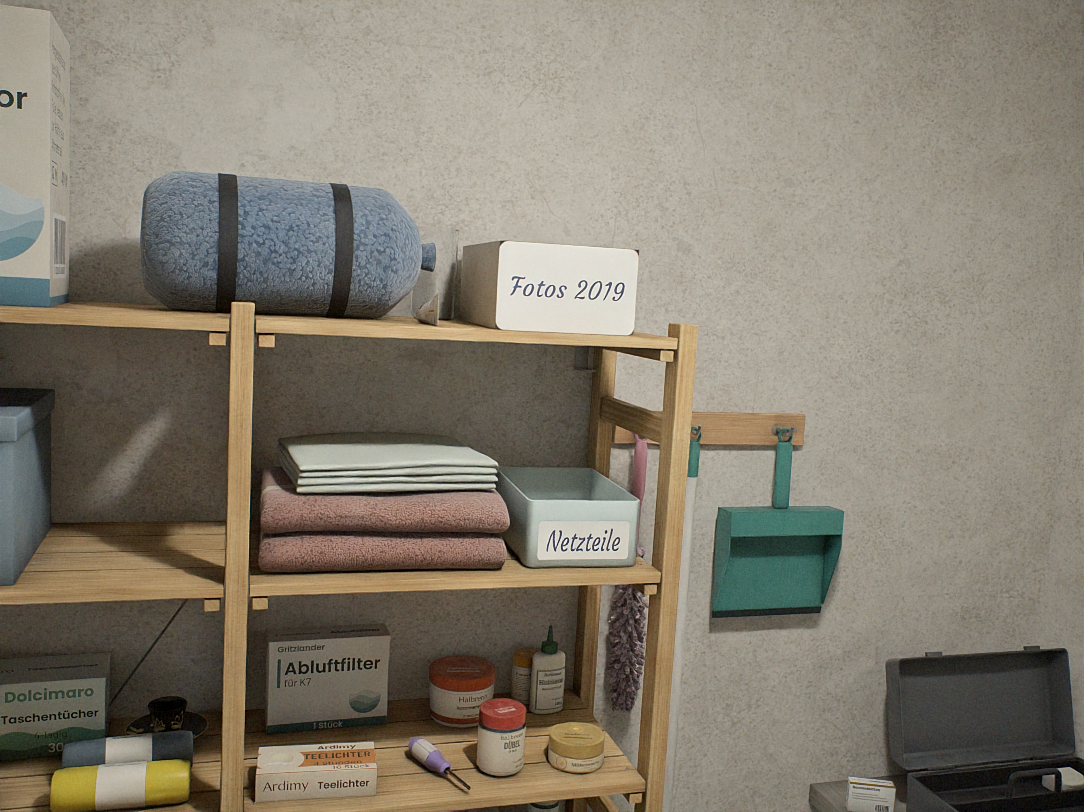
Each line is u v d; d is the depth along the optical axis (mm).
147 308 1402
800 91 1835
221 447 1620
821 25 1831
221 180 1342
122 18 1502
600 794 1480
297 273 1353
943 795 1875
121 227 1537
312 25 1580
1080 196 2043
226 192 1328
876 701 2054
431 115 1650
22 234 1246
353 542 1360
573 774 1508
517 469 1684
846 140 1874
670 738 1861
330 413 1664
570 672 1848
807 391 1917
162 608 1625
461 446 1545
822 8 1827
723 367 1860
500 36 1666
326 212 1364
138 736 1429
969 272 1989
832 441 1947
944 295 1979
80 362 1545
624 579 1447
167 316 1226
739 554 1879
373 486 1371
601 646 1860
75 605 1587
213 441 1616
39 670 1493
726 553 1824
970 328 2006
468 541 1403
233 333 1248
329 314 1433
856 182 1891
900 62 1886
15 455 1231
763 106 1818
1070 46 1991
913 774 1871
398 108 1634
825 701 2018
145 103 1525
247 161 1578
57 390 1540
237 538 1281
